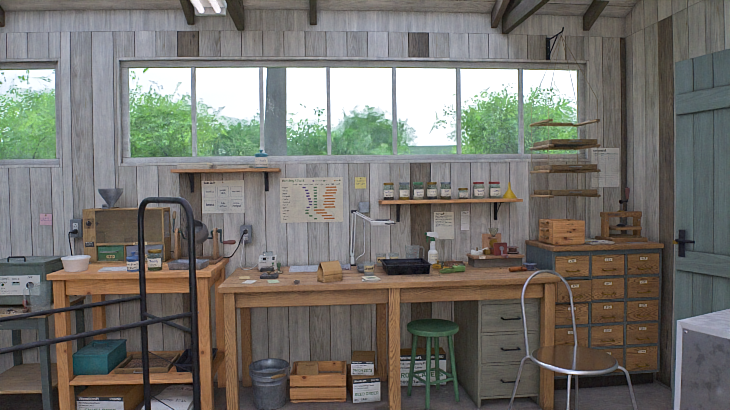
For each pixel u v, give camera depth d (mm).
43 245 3284
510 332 2945
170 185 3343
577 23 3541
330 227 3439
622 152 3597
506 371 2949
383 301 2815
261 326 3420
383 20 3427
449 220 3504
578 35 3545
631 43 3504
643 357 3190
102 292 2784
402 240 3482
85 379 2808
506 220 3539
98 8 3259
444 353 3310
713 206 2579
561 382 3179
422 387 3278
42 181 3272
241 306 2751
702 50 2833
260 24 3360
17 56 3234
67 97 3270
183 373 2911
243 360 3317
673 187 3114
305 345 3448
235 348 2735
